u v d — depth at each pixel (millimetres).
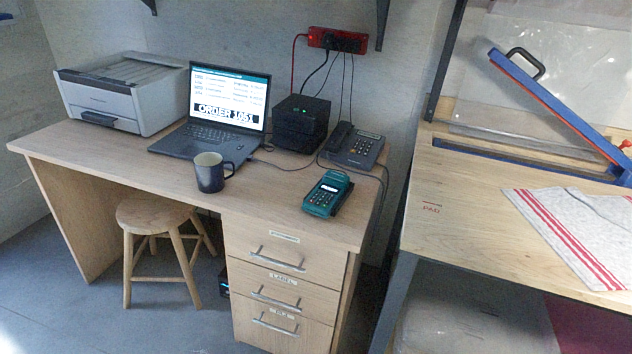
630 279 618
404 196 1359
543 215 764
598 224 745
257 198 937
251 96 1178
